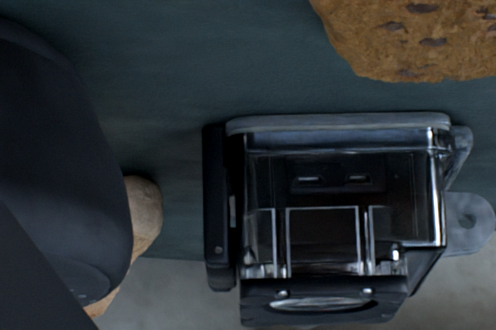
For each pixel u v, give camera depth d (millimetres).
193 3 247
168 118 314
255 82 291
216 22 257
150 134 326
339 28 226
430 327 518
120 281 265
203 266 485
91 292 264
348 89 297
